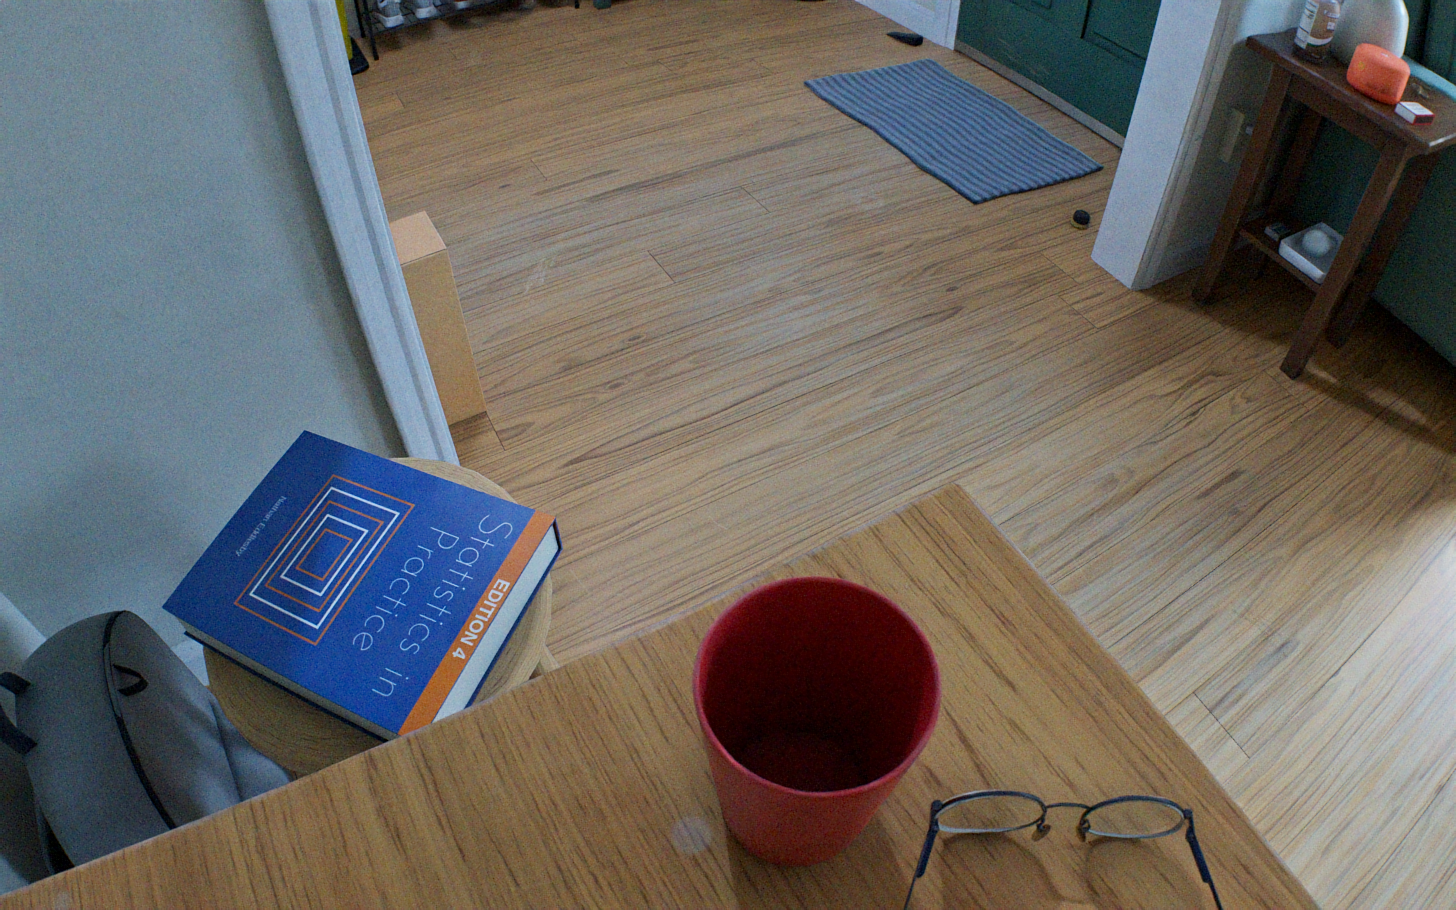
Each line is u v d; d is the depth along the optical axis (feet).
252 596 2.127
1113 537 4.300
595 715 1.152
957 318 5.458
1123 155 5.296
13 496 2.593
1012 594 1.276
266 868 0.981
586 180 6.578
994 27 7.840
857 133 7.109
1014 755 1.104
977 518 1.373
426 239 4.140
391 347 3.092
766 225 6.136
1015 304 5.567
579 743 1.124
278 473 2.414
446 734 1.126
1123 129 6.995
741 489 4.527
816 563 1.318
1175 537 4.292
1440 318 4.758
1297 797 3.286
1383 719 3.496
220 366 2.792
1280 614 3.944
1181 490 4.506
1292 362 5.074
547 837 1.035
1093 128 7.287
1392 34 3.828
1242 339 5.395
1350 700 3.585
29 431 2.490
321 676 1.980
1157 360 5.225
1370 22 3.860
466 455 4.684
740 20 8.923
